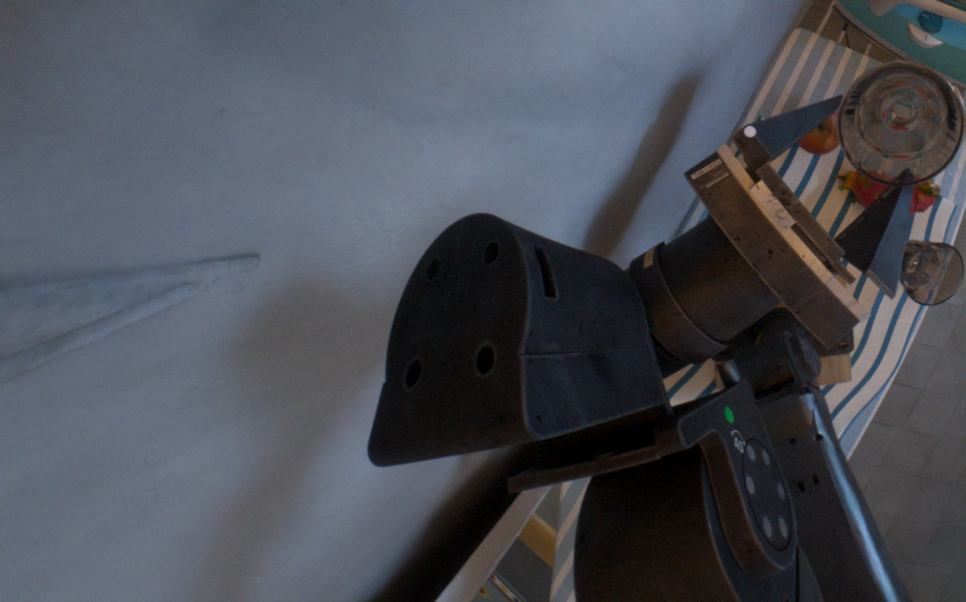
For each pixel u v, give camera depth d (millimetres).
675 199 800
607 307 64
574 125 283
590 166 336
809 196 384
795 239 108
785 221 108
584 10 246
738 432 55
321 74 60
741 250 103
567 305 51
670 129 554
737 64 800
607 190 400
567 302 52
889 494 408
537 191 248
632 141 426
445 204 139
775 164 405
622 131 387
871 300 309
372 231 82
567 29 234
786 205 112
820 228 108
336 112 67
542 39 210
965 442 509
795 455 102
